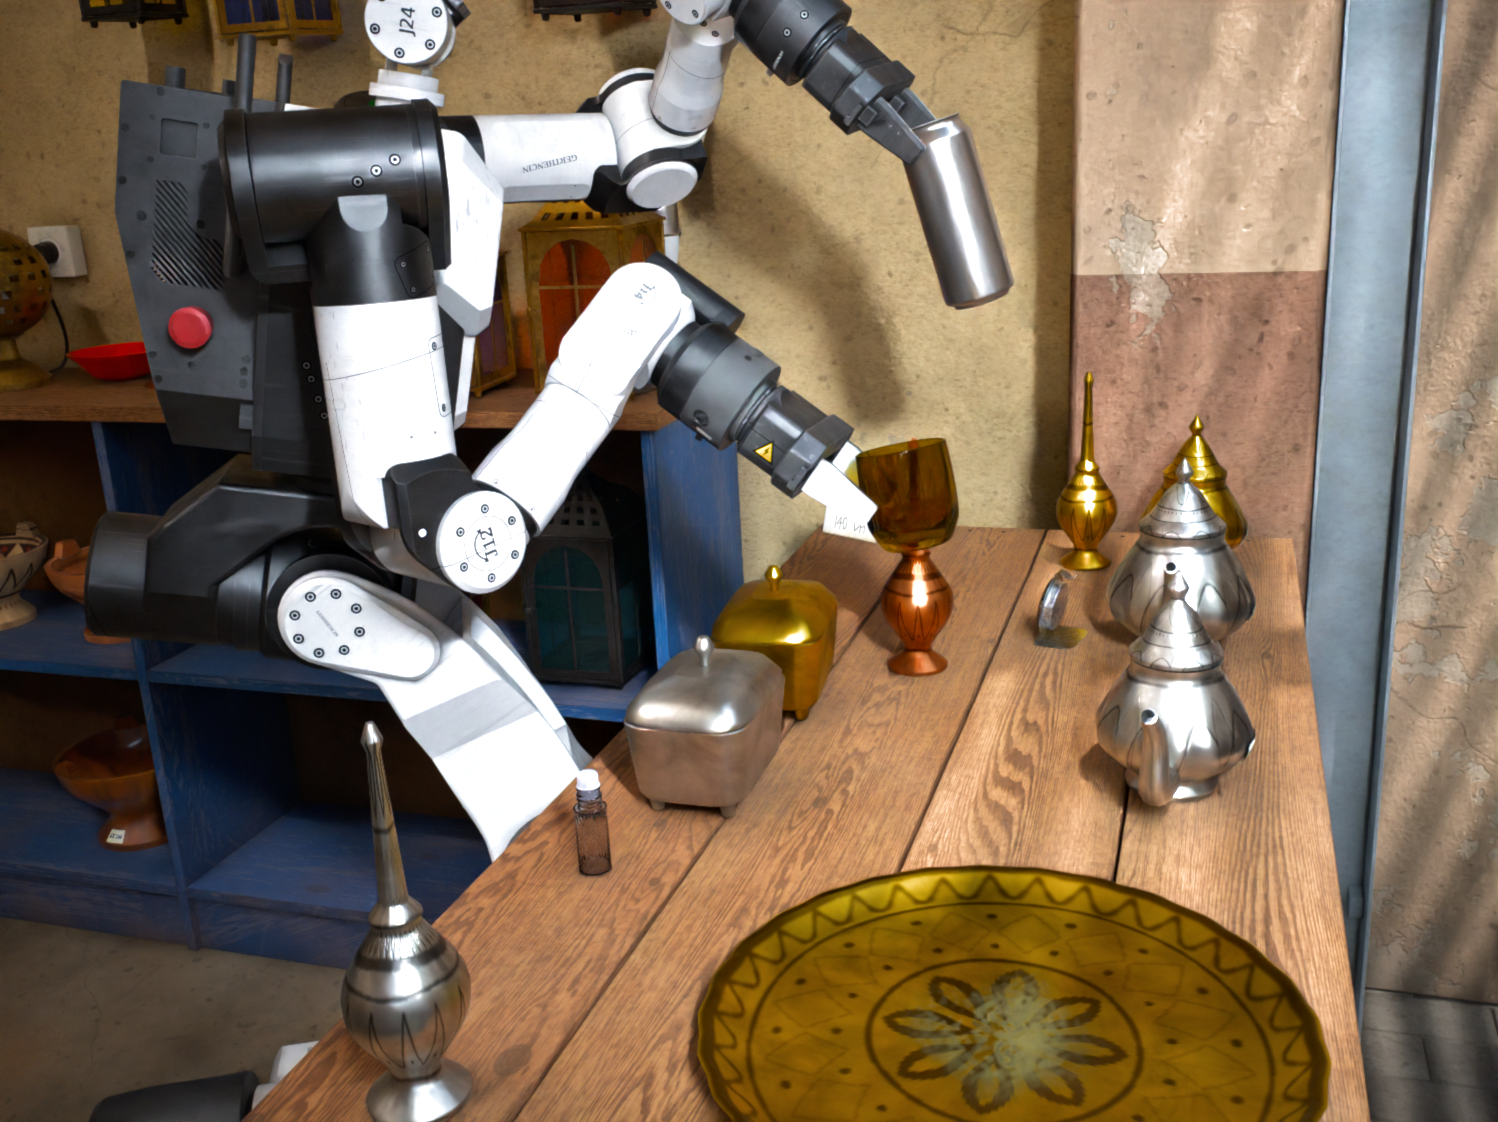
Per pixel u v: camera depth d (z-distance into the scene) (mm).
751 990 832
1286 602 1441
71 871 2422
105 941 2429
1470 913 2040
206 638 1289
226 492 1233
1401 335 1644
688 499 1986
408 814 2563
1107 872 952
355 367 1029
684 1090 758
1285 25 1524
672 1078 768
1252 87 1551
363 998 717
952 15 1907
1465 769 1984
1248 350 1630
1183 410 1671
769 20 1275
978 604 1485
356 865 2391
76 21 2322
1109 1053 762
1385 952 2095
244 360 1175
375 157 997
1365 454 1693
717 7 1297
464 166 1142
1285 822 1004
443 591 1429
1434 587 1928
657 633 1939
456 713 1323
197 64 2277
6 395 2250
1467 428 1859
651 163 1484
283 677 2178
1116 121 1603
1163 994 810
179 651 2310
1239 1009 793
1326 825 997
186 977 2310
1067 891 910
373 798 709
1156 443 1691
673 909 935
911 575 1283
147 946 2407
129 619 1260
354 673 1285
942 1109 726
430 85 1220
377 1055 727
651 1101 751
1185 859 962
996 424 2048
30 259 2355
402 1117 738
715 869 982
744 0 1282
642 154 1489
